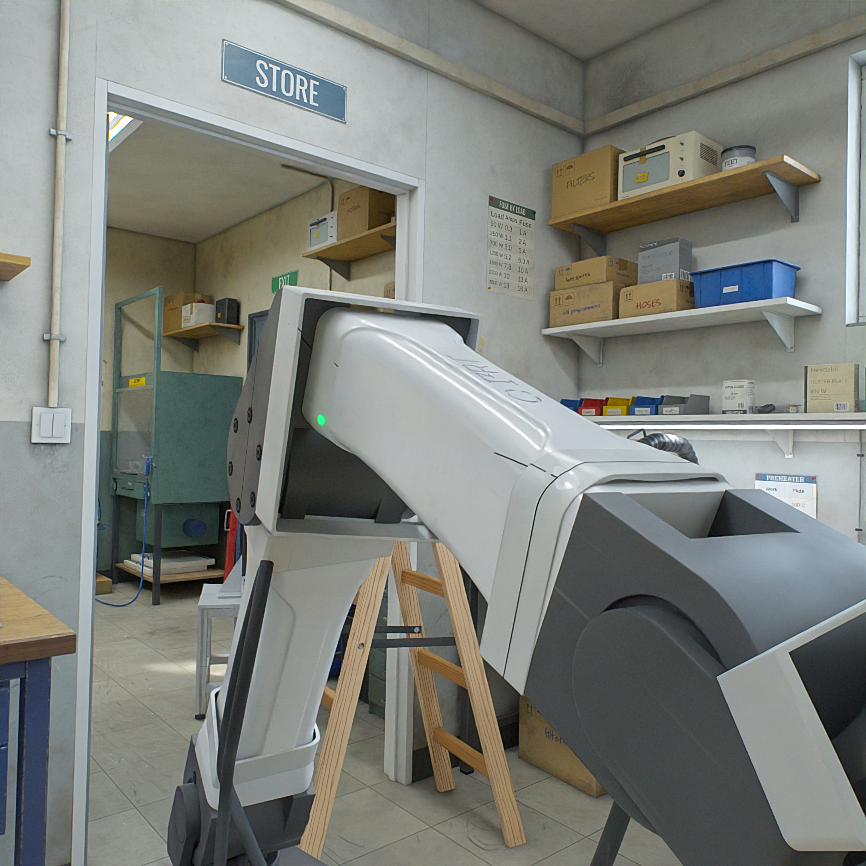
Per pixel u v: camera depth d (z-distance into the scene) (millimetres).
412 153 2541
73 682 1842
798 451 2421
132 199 5126
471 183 2721
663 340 2816
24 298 1772
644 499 185
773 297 2307
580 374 3113
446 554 2092
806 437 2403
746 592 144
